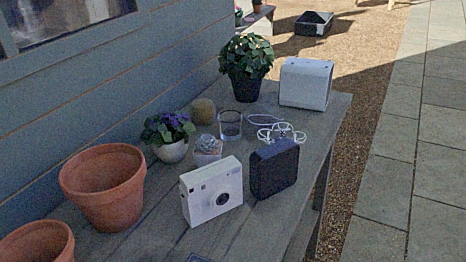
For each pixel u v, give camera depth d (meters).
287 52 3.973
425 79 3.259
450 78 3.264
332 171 2.182
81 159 0.724
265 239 0.690
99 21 1.704
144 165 0.688
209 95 1.225
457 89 3.071
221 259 0.654
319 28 4.300
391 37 4.288
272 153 0.721
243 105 1.157
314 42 4.230
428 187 2.040
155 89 1.013
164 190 0.817
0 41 0.591
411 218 1.844
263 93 1.227
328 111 1.107
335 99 1.173
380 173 2.154
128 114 0.935
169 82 1.068
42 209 0.756
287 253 1.308
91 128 0.828
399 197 1.976
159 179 0.851
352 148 2.385
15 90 0.640
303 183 0.824
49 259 0.640
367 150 2.367
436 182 2.074
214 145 0.813
